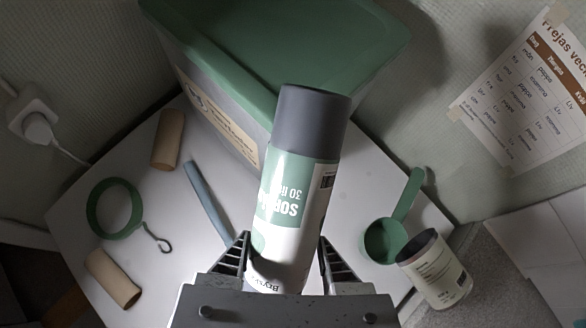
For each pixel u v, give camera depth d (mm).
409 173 541
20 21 196
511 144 302
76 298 1000
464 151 387
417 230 460
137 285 376
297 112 146
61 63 293
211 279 132
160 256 399
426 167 487
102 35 322
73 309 975
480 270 394
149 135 467
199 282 129
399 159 538
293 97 146
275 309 110
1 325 661
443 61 319
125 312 356
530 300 378
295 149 148
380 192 478
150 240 405
